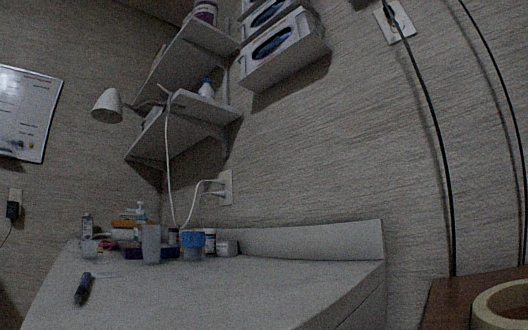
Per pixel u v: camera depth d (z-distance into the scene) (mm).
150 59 1298
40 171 734
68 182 827
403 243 319
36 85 754
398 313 289
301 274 304
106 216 926
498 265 188
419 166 323
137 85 1202
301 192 502
